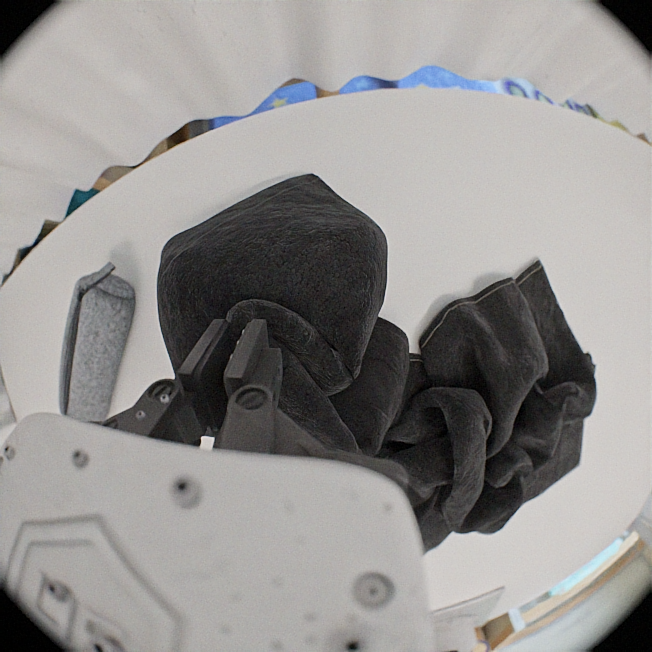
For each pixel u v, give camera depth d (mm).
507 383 164
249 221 146
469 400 174
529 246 199
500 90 511
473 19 96
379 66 169
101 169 203
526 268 198
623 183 174
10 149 73
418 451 187
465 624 244
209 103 174
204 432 82
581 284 199
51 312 232
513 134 185
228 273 133
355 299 130
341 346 132
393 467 60
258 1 83
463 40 128
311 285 132
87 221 215
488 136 188
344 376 133
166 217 212
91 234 217
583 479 227
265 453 56
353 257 132
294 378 129
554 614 400
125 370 232
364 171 200
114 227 215
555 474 222
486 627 551
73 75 64
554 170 186
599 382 210
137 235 215
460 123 188
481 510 173
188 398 76
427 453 181
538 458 177
